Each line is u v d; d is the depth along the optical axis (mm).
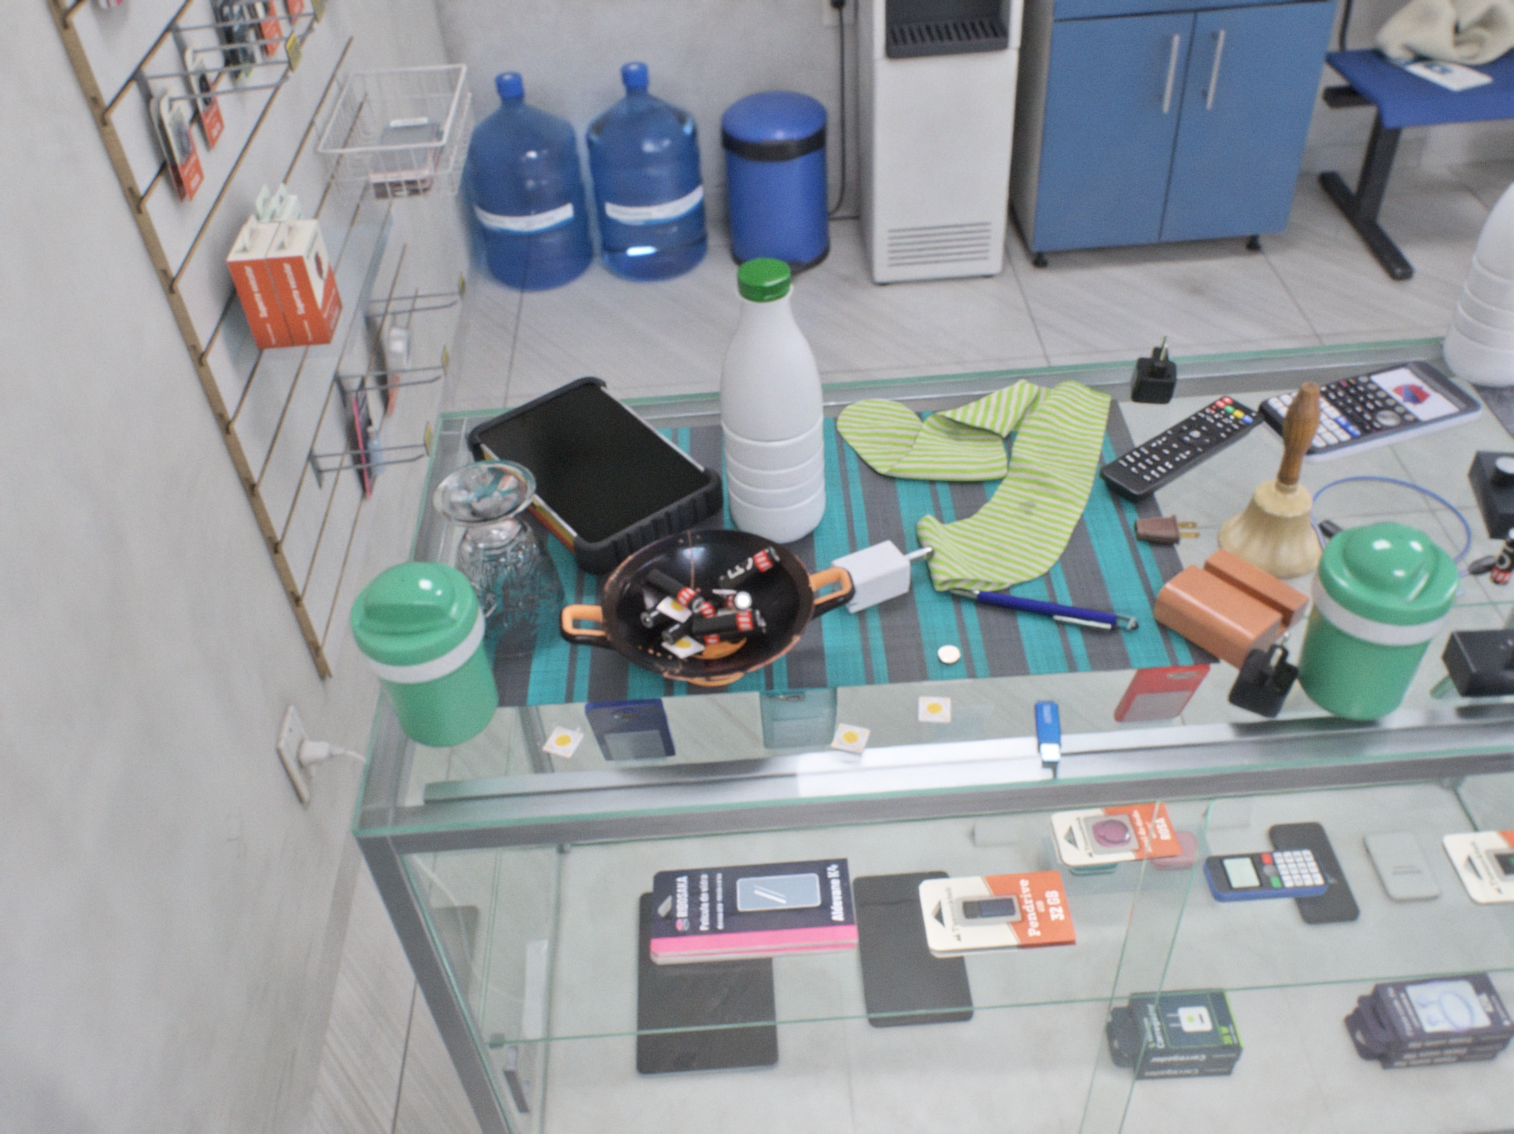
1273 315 3037
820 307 3177
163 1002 1389
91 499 1318
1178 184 3060
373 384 2282
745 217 3218
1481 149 3483
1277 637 1013
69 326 1300
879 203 3071
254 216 1631
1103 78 2884
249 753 1667
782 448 1057
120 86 1408
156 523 1457
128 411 1410
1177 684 1335
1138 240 3153
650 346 3097
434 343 2835
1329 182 3403
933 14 2898
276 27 1875
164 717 1441
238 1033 1571
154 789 1405
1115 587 1071
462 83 2233
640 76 3052
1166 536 1098
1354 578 886
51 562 1234
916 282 3234
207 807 1532
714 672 948
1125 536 1115
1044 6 2862
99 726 1300
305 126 2018
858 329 3097
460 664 923
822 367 2992
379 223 2398
